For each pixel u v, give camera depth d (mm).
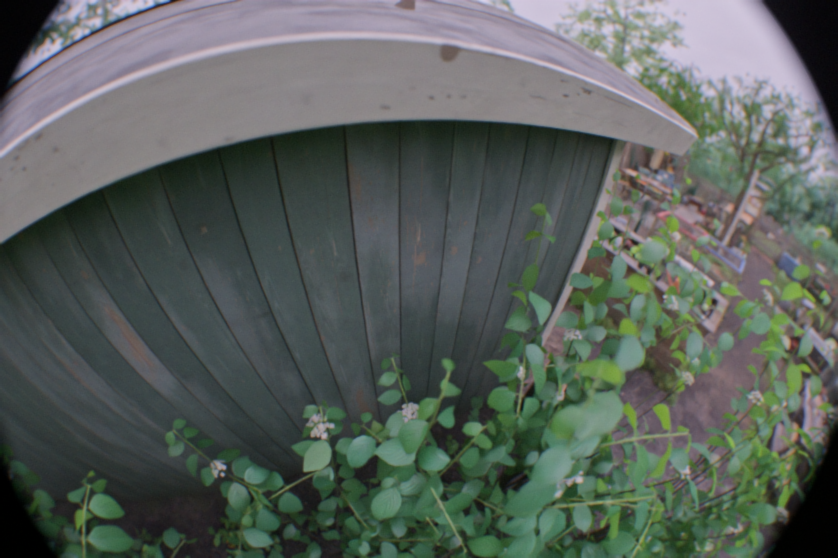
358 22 329
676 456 420
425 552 666
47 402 449
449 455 1658
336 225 674
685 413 1733
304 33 264
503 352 1566
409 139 614
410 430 487
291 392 987
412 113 356
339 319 868
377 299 883
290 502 578
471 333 1264
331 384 1057
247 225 570
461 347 1304
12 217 130
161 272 521
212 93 219
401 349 1105
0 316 249
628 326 350
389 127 577
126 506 1014
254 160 496
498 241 963
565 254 1226
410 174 673
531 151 777
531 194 890
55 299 373
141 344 585
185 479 1101
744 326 569
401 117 356
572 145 829
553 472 279
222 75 208
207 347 703
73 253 365
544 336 1664
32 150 112
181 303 591
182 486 1139
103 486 246
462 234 870
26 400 378
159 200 437
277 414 1039
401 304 945
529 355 677
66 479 654
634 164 8081
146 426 756
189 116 225
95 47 345
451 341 1229
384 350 1060
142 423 738
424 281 924
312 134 519
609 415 316
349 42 238
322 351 921
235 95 235
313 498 1444
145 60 209
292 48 219
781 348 381
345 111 316
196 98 213
